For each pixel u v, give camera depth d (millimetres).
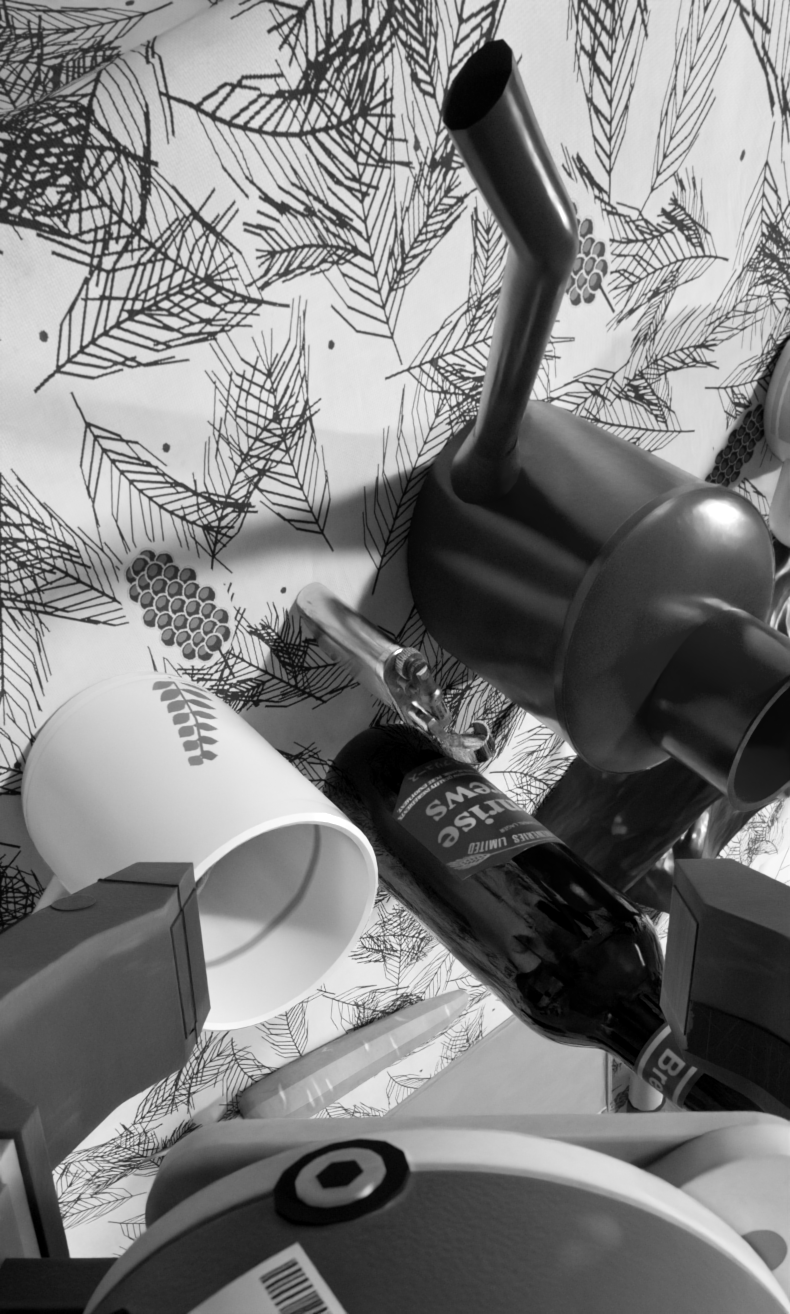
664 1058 348
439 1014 563
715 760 362
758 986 142
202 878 309
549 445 341
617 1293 55
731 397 428
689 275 370
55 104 239
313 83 255
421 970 572
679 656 361
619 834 564
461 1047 661
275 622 363
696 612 355
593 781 540
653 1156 73
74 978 133
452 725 456
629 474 329
